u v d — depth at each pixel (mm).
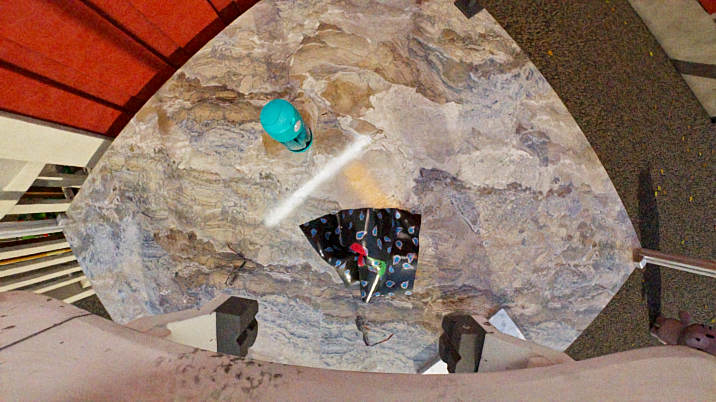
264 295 595
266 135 590
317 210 594
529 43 1358
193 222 590
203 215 591
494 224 600
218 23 632
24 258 792
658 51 1373
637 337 1403
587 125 1371
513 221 601
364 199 595
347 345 600
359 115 592
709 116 1387
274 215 593
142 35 492
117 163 585
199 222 591
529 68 596
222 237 592
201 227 591
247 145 590
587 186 603
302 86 589
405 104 593
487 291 603
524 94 597
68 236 584
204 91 586
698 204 1396
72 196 959
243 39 585
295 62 588
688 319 1224
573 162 601
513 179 599
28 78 338
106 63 451
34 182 511
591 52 1364
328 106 591
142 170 586
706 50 1231
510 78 596
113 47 435
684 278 1404
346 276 571
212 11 581
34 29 303
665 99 1379
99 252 587
